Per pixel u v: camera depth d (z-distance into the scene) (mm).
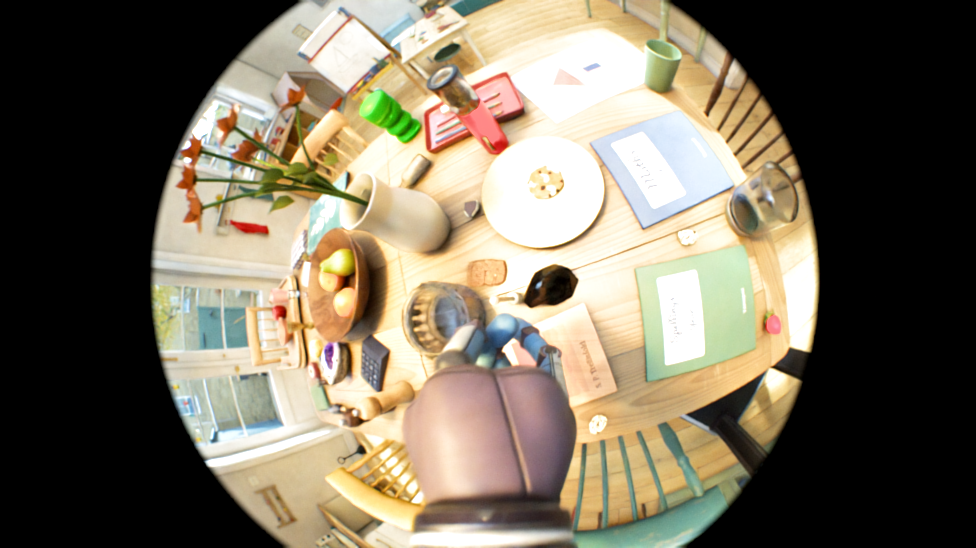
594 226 320
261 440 979
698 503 117
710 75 570
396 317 475
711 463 537
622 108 295
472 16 1518
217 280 1083
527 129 374
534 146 351
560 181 332
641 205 283
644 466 743
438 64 1585
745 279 196
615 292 302
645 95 271
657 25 645
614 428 278
